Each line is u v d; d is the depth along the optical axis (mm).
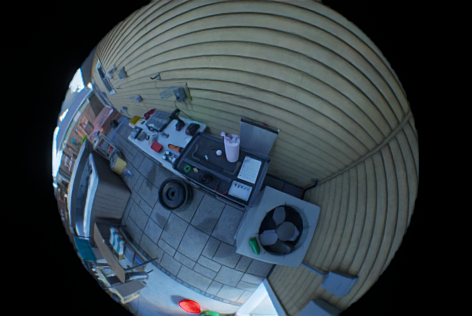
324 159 850
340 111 445
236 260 1188
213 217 1456
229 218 1454
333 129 573
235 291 921
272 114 758
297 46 274
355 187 568
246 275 1069
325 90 405
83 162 698
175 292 787
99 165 1036
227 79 633
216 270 1103
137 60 519
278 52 356
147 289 636
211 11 169
